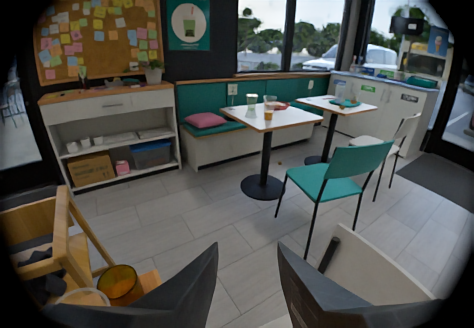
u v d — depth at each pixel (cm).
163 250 142.1
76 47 163.3
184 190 202.8
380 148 106.5
